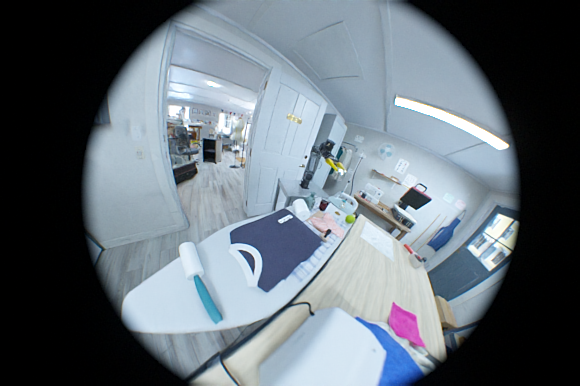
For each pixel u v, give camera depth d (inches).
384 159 67.04
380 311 8.01
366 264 15.31
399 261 17.23
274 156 48.46
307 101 40.06
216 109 142.18
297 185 39.71
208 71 33.22
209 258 9.02
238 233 12.70
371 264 15.47
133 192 14.02
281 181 38.21
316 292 9.90
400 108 30.66
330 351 2.70
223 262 9.47
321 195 38.67
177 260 6.77
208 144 102.13
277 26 11.87
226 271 8.79
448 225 38.11
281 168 54.64
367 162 78.33
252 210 58.94
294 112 40.49
